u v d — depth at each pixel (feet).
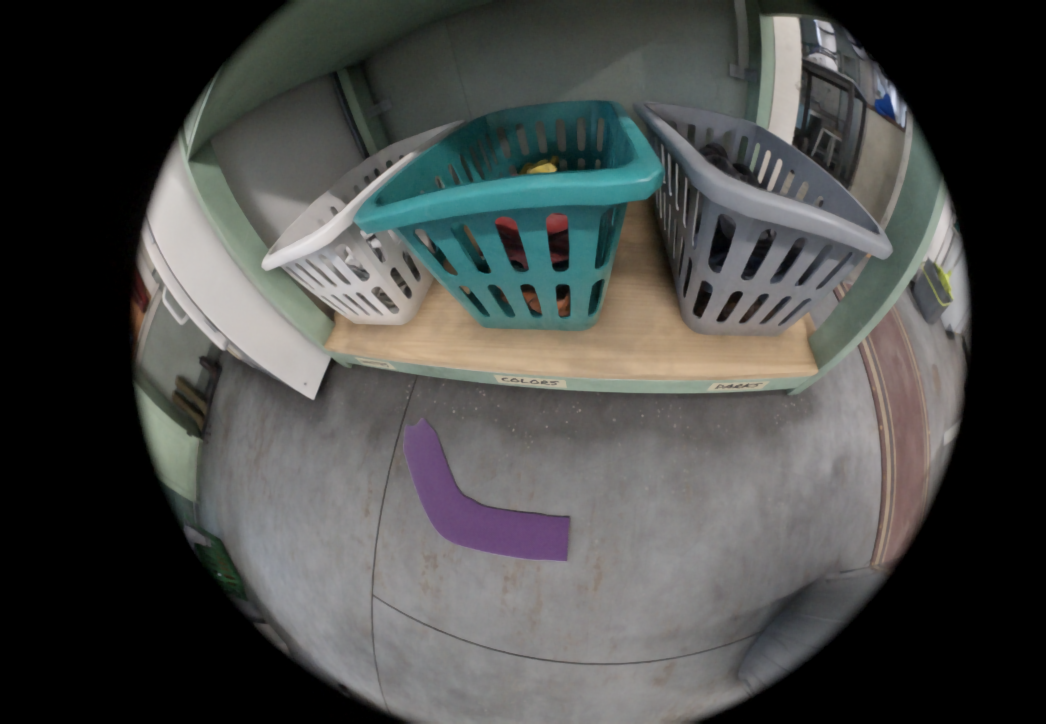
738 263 0.766
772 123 1.269
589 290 1.058
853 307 0.695
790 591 0.472
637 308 1.412
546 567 1.004
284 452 1.452
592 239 0.803
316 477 1.334
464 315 1.553
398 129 1.911
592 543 1.062
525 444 1.436
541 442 1.432
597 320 1.389
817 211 0.433
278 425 1.628
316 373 1.706
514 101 1.738
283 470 1.340
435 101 1.699
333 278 1.125
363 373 1.872
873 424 0.855
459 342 1.443
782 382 1.128
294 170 1.166
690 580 0.812
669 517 1.072
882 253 0.360
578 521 1.146
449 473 1.359
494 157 2.240
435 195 0.635
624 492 1.203
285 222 1.243
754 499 0.991
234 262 0.821
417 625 0.712
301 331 1.454
